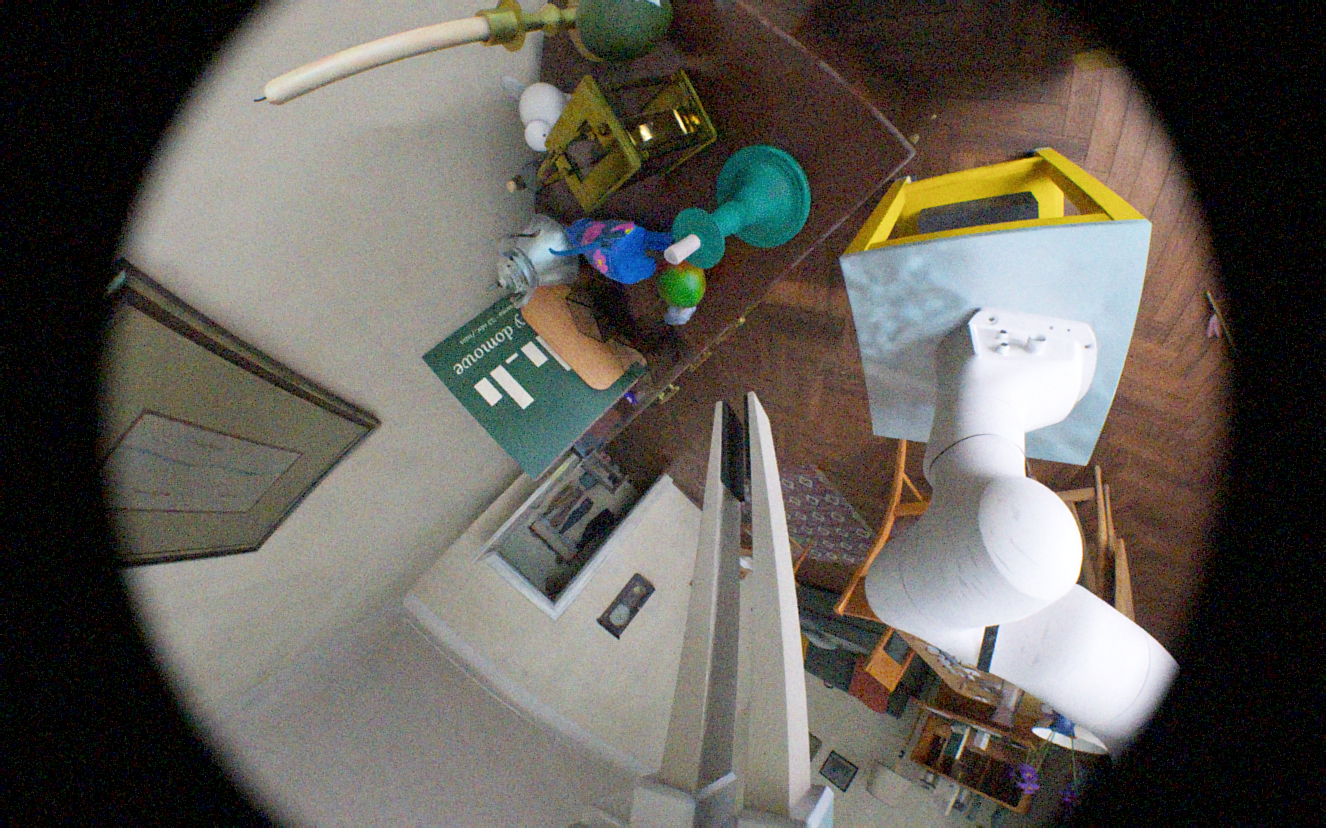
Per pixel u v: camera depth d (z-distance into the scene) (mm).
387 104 229
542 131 304
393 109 238
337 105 188
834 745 2393
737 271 373
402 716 1533
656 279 385
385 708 1475
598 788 2270
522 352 586
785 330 1415
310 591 826
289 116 159
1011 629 192
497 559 3161
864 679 2492
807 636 3282
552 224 486
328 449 516
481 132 353
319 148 205
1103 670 116
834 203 250
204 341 197
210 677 436
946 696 1774
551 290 632
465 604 2922
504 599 3081
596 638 3287
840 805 1845
